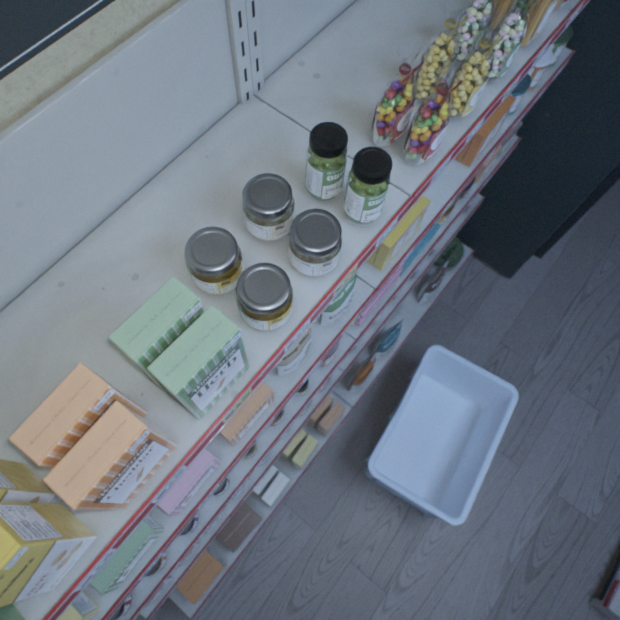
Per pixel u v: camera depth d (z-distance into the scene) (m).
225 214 0.778
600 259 2.569
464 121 0.861
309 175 0.744
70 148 0.636
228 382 0.647
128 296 0.721
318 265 0.700
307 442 1.876
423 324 2.410
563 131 1.703
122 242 0.755
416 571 1.994
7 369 0.675
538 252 2.218
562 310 2.453
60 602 0.567
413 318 2.270
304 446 1.870
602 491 2.126
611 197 2.722
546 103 1.668
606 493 2.123
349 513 2.073
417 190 0.798
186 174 0.806
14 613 0.556
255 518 1.834
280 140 0.837
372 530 2.050
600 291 2.497
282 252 0.754
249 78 0.837
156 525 0.903
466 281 2.505
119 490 0.551
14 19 0.532
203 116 0.815
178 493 0.881
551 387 2.300
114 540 0.593
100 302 0.716
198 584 1.748
